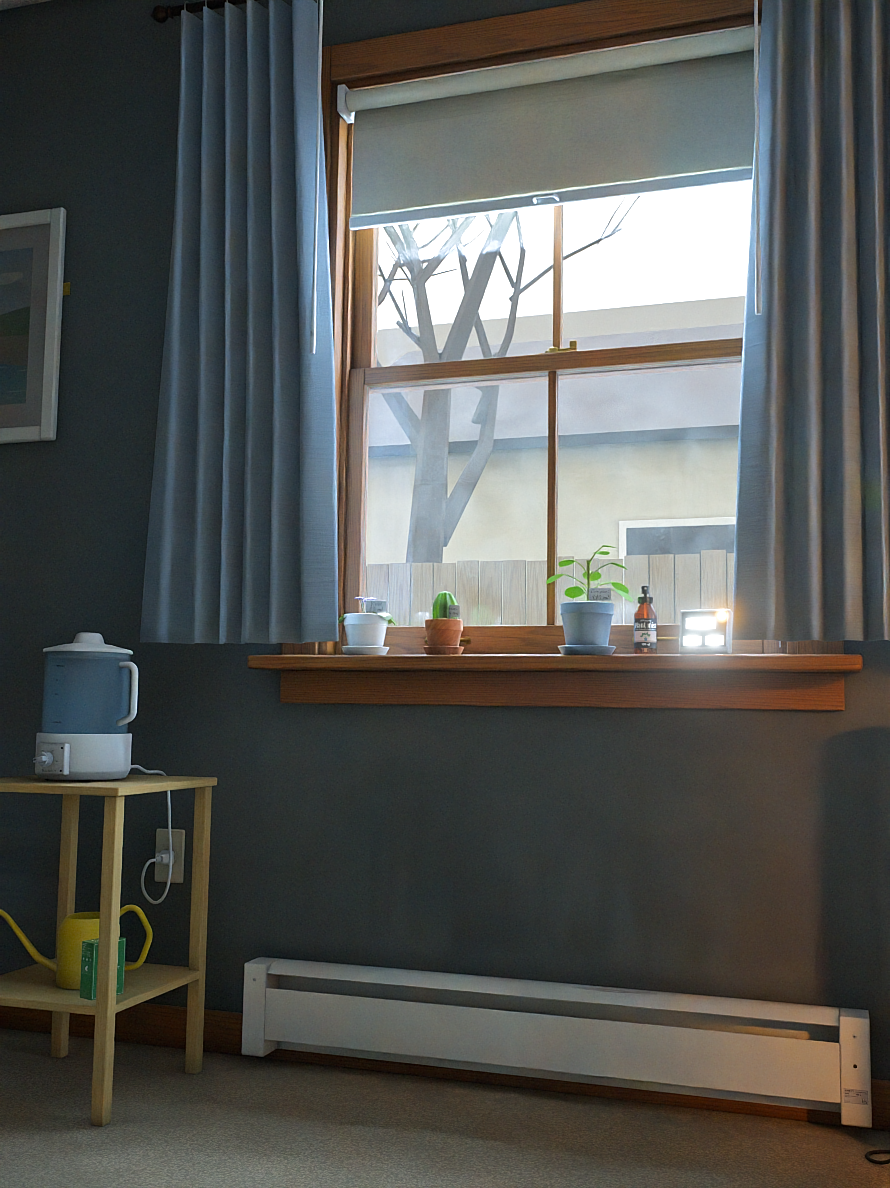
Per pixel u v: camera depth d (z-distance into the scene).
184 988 2.536
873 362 2.059
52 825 2.676
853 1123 2.030
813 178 2.098
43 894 2.666
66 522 2.743
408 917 2.397
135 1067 2.382
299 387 2.447
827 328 2.133
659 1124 2.096
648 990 2.237
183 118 2.497
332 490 2.373
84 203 2.814
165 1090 2.242
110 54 2.832
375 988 2.386
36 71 2.895
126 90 2.807
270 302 2.476
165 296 2.719
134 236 2.761
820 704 2.176
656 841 2.259
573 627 2.251
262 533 2.435
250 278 2.434
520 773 2.354
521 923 2.324
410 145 2.577
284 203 2.440
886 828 2.136
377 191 2.591
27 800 2.703
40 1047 2.513
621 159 2.425
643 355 2.420
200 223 2.474
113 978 2.078
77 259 2.805
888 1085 2.084
